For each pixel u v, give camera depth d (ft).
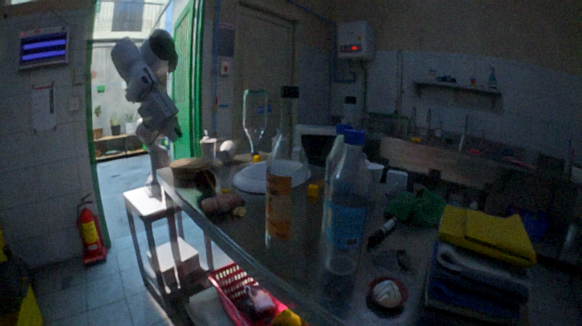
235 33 7.016
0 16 1.622
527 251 0.534
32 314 1.851
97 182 4.747
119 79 14.542
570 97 3.299
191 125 7.033
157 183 3.628
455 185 7.554
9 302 1.446
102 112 14.008
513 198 5.679
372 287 1.010
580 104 2.959
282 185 1.185
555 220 4.184
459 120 7.124
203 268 4.334
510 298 0.554
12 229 2.754
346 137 1.042
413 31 7.826
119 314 3.234
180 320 3.523
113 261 4.634
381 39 8.969
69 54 3.511
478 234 0.717
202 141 3.117
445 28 6.792
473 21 5.846
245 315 3.267
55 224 3.818
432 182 8.300
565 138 3.713
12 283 1.593
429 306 0.839
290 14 8.595
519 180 5.450
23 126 2.891
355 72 10.235
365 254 1.308
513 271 0.611
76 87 3.878
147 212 3.101
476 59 6.139
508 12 4.620
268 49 8.566
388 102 9.302
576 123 3.227
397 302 0.888
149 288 4.117
